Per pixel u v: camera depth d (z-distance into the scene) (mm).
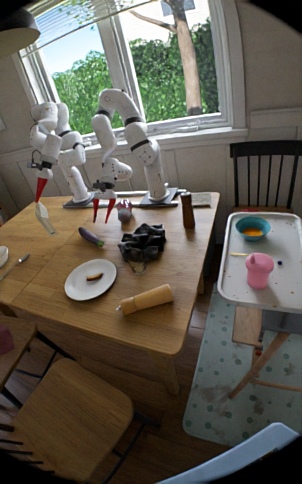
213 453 854
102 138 1036
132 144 1000
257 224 851
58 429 703
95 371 1307
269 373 1073
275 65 1064
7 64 1608
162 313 683
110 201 1046
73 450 639
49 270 986
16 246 1232
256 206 1499
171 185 1776
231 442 872
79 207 1449
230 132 1345
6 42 812
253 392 1023
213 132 1387
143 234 1038
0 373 924
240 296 651
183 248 900
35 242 1217
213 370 1163
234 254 782
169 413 1043
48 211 1517
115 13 1163
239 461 317
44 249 1137
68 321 738
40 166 993
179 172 1691
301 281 635
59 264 1005
